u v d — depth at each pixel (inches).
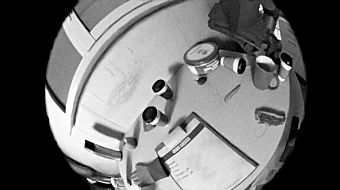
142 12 8.02
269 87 5.78
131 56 13.16
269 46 4.22
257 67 6.01
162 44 15.78
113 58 11.19
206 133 8.78
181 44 18.38
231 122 7.96
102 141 13.31
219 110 9.73
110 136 14.80
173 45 17.32
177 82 17.57
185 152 8.50
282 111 3.48
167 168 7.85
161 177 6.82
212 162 6.12
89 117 10.37
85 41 5.65
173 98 15.51
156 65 16.90
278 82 3.80
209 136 8.35
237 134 6.70
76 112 7.70
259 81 6.59
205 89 12.85
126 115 16.42
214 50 12.41
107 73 11.38
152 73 17.04
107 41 7.44
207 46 14.24
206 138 8.39
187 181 5.54
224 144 6.79
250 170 2.71
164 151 9.86
